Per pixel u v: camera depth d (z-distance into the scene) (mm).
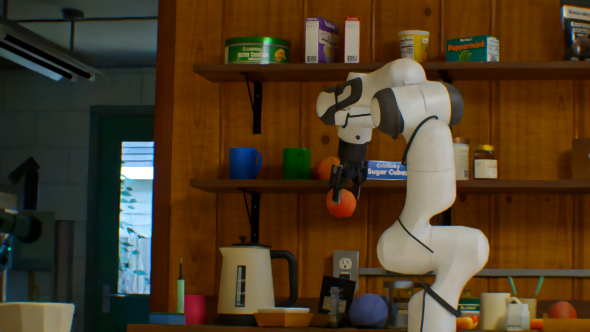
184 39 4625
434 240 3554
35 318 1760
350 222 4472
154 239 4565
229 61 4407
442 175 3518
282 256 4230
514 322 3886
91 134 8584
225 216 4546
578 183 4147
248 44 4373
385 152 4474
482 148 4243
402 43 4393
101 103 8607
